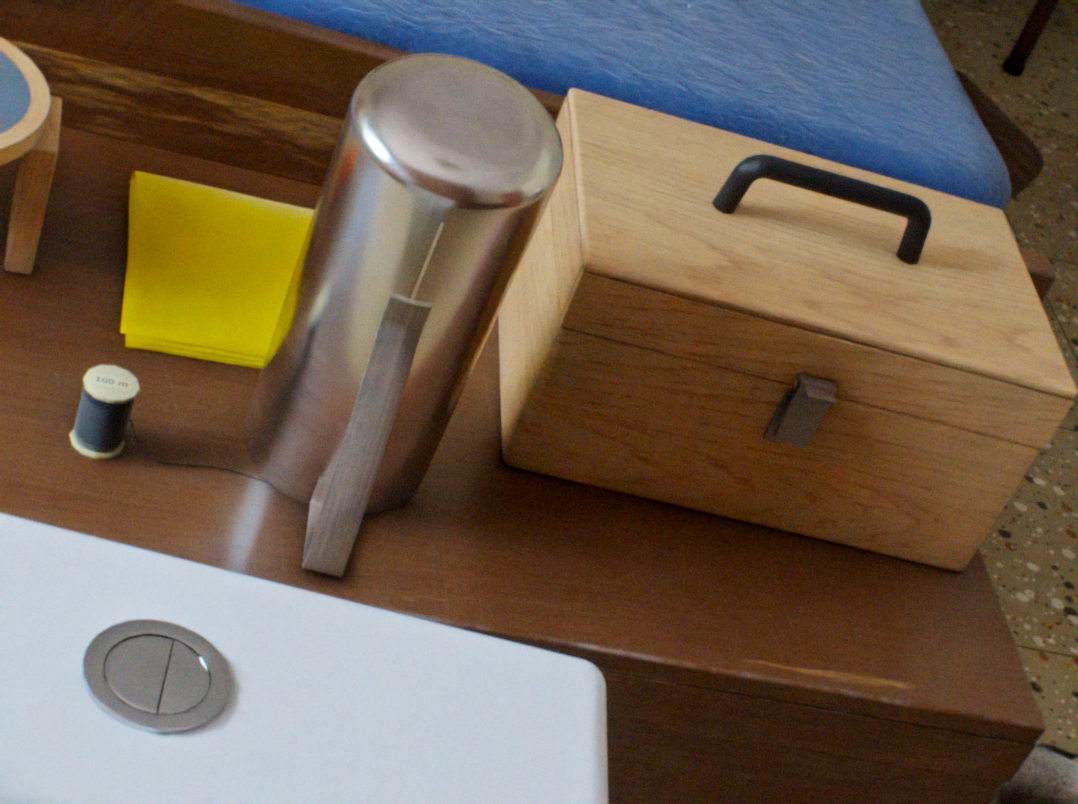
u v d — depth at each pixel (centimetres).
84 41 129.0
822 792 112.8
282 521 103.4
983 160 148.9
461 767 60.7
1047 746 169.7
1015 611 195.2
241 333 114.2
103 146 125.9
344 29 134.2
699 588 110.4
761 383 110.1
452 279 92.1
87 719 57.4
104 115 132.7
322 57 131.2
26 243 111.3
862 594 115.0
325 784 58.4
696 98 141.1
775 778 111.6
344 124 91.2
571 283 107.0
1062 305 250.9
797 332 107.9
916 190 124.8
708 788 111.7
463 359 98.3
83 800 55.0
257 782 57.6
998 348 112.1
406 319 93.7
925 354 109.2
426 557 104.9
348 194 91.0
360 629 64.1
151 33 129.1
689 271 107.4
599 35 143.1
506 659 65.2
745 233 112.9
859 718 108.9
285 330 99.7
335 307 95.1
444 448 112.8
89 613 60.7
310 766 58.8
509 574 106.1
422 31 135.6
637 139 117.7
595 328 107.3
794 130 143.0
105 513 99.5
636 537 112.2
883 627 113.1
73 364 107.9
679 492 114.9
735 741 109.3
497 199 88.9
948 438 113.0
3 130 105.6
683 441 112.5
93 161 124.1
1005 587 197.9
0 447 100.8
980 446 113.4
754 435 112.4
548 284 112.6
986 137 152.7
